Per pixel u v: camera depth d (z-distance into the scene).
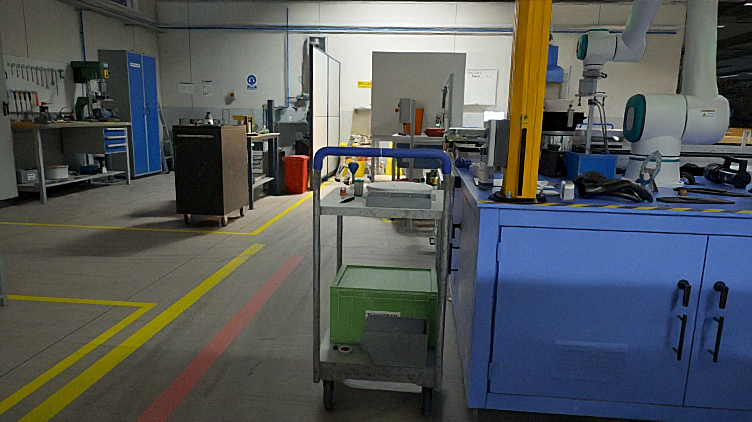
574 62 8.731
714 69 2.070
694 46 2.094
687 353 1.625
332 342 1.926
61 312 2.725
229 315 2.739
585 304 1.625
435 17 8.798
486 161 1.660
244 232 4.635
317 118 7.371
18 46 6.132
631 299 1.609
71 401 1.901
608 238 1.580
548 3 1.491
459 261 2.330
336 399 1.958
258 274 3.444
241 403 1.915
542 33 1.507
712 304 1.589
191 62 9.319
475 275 1.659
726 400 1.642
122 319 2.653
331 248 4.156
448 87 5.317
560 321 1.642
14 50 6.075
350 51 9.031
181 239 4.329
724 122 2.017
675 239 1.562
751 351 1.605
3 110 5.364
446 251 1.657
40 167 5.655
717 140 2.065
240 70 9.267
